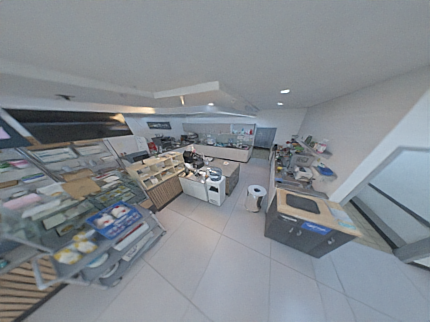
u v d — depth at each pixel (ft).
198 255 4.942
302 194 5.011
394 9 1.214
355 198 7.715
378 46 1.833
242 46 1.812
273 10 1.216
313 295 3.800
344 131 4.750
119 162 11.606
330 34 1.567
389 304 3.606
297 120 12.268
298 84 3.807
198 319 3.357
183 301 3.692
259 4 1.152
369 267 4.507
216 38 1.630
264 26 1.425
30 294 3.354
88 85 3.168
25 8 1.178
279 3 1.143
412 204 4.894
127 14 1.252
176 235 5.804
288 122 12.743
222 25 1.406
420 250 4.249
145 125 13.100
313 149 6.206
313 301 3.675
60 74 2.735
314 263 4.643
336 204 4.412
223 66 2.487
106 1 1.114
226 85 3.867
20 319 3.309
